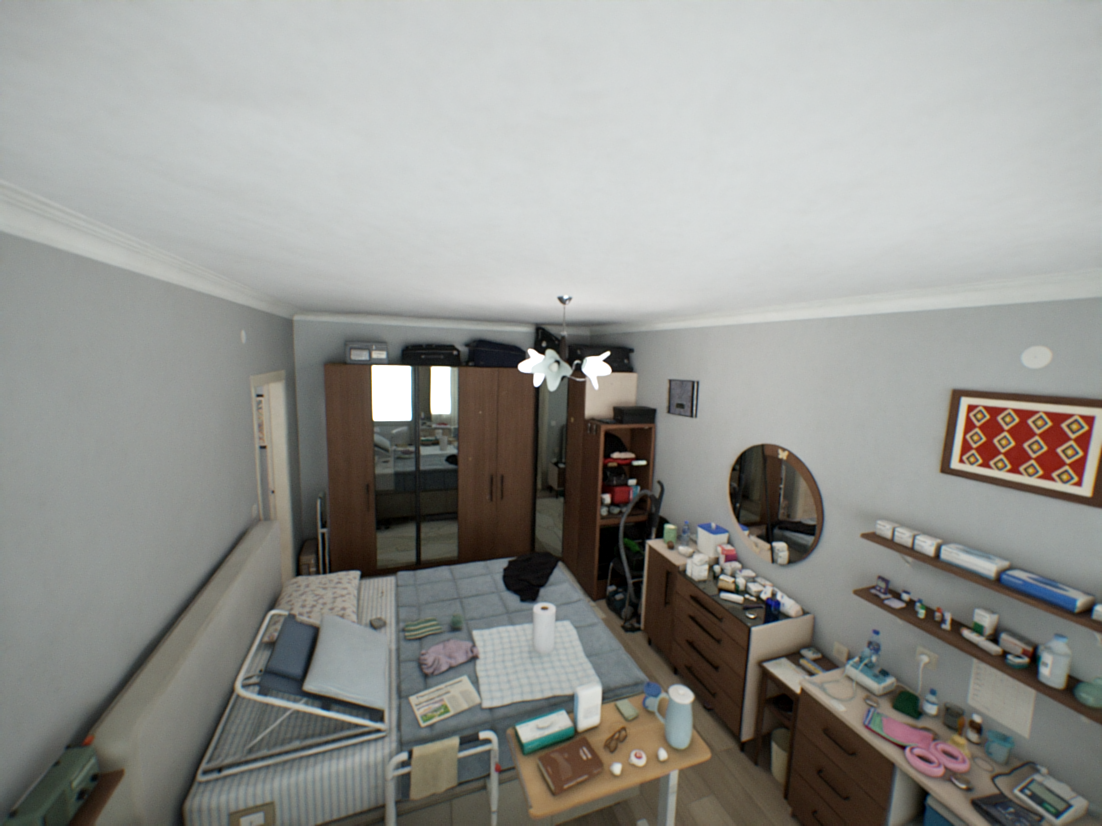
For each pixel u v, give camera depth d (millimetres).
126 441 1714
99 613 1540
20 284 1236
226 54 563
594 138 749
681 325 3975
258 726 1958
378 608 2886
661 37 508
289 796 1739
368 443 4541
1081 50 507
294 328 4666
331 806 1803
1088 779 1684
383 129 742
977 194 934
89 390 1510
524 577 3261
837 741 2095
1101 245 1277
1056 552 1755
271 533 2963
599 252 1566
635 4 462
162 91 651
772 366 3049
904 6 453
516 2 465
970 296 1983
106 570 1581
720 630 2854
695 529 3860
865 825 1976
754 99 622
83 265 1491
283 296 3279
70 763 1219
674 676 3405
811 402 2770
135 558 1759
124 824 1405
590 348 4482
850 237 1280
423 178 947
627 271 1895
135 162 913
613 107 654
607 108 657
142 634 1798
